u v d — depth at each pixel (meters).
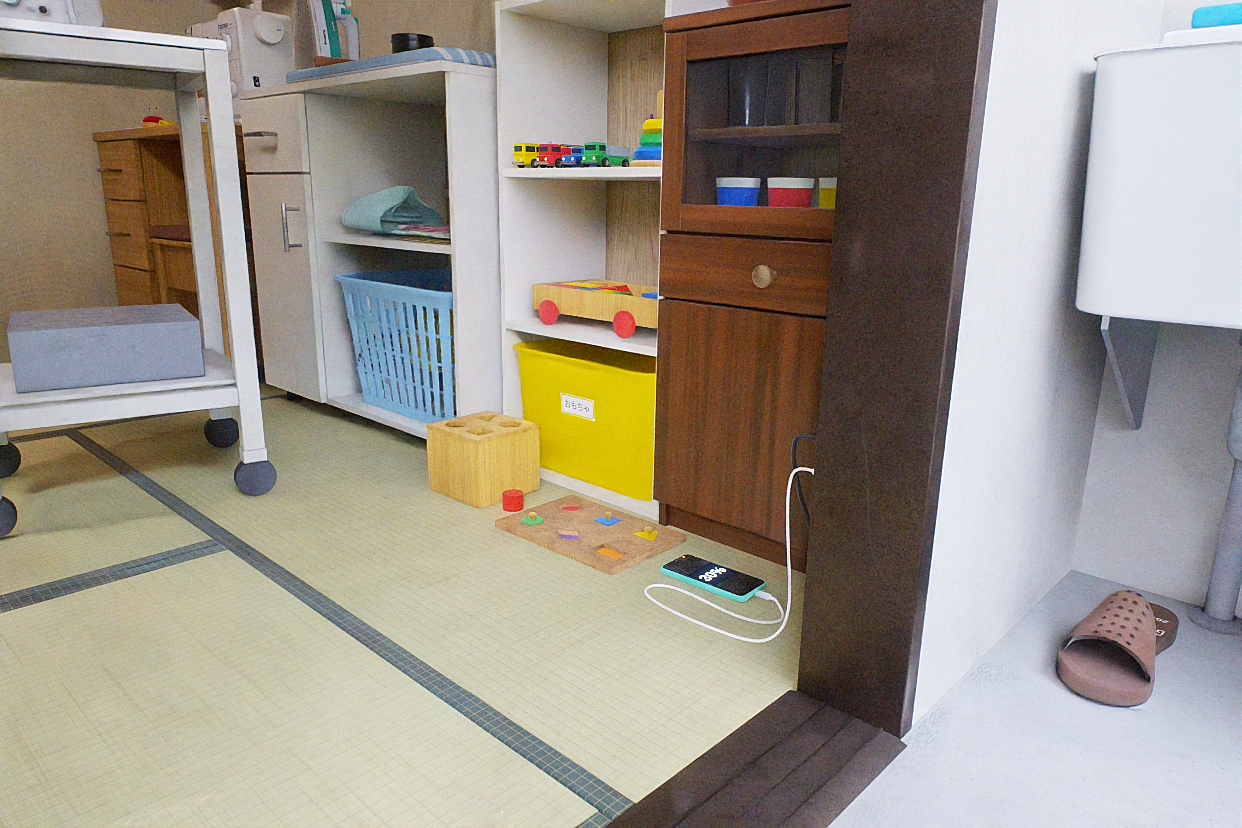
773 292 1.182
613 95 1.723
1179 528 1.186
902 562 0.837
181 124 1.635
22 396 1.331
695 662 1.017
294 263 1.999
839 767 0.823
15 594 1.152
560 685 0.964
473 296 1.634
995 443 0.930
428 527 1.409
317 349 1.999
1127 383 1.084
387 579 1.218
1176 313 0.860
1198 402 1.144
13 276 2.506
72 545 1.312
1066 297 1.020
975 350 0.834
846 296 0.829
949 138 0.735
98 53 1.259
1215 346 1.120
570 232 1.730
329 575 1.227
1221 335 1.113
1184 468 1.169
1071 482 1.200
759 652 1.042
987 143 0.761
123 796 0.775
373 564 1.266
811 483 1.193
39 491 1.539
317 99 1.886
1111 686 0.934
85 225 2.616
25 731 0.865
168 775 0.804
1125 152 0.860
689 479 1.351
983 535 0.958
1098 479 1.247
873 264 0.804
